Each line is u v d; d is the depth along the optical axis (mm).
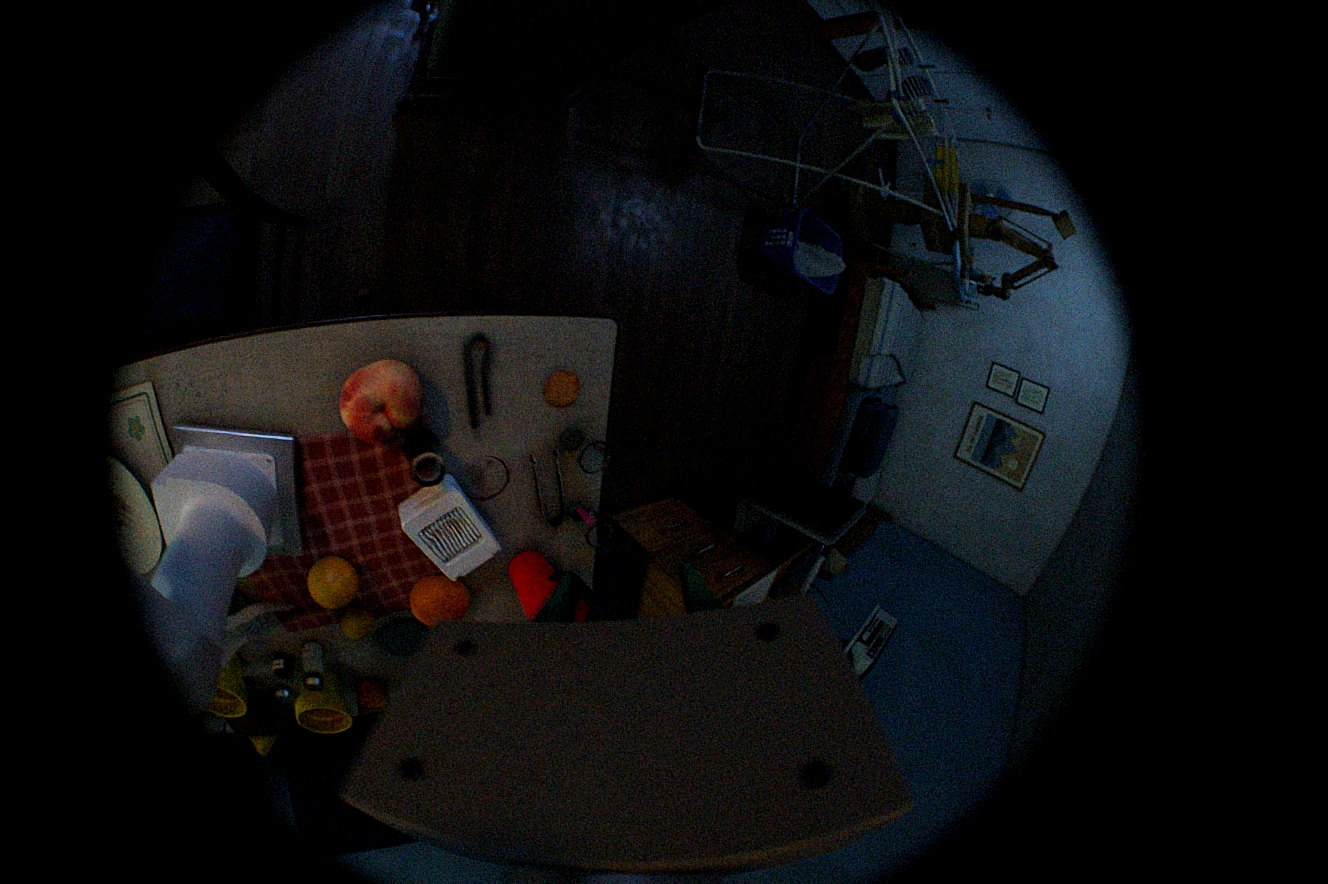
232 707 236
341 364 317
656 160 1124
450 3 257
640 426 1633
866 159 1905
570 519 607
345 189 637
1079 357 1264
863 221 1694
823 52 1235
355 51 406
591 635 103
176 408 194
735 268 1581
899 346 1999
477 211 892
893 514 2900
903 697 1226
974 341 2052
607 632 104
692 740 65
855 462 2165
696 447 1931
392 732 66
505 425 472
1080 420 1328
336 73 419
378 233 755
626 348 1420
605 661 92
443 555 435
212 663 109
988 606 1735
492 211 917
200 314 301
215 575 155
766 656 84
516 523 545
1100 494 1062
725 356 1782
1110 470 991
